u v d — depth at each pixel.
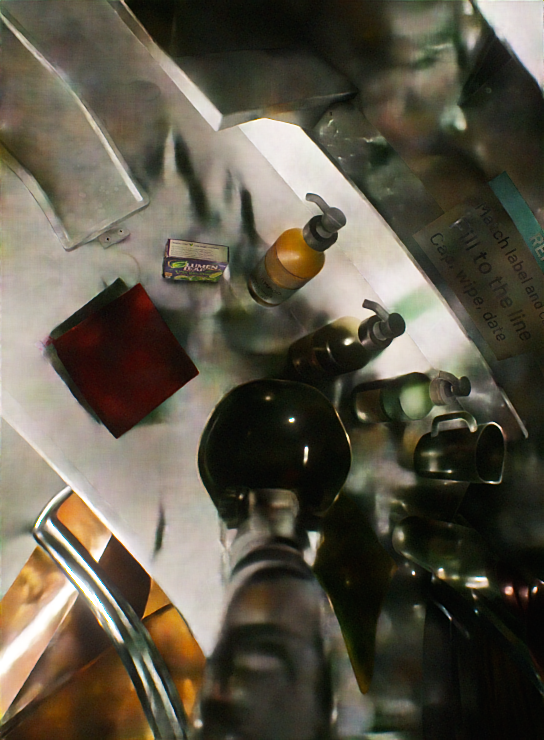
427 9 0.305
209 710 0.072
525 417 0.555
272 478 0.382
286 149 0.571
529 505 0.697
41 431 0.273
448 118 0.381
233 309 0.468
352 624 0.335
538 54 0.138
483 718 1.107
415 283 0.555
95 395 0.313
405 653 0.378
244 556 0.118
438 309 0.552
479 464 0.478
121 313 0.369
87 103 0.430
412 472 0.513
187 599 0.282
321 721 0.071
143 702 0.289
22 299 0.306
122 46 0.534
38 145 0.375
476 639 1.177
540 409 0.518
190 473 0.343
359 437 0.491
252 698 0.073
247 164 0.587
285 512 0.136
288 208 0.597
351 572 0.370
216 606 0.291
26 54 0.420
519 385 0.530
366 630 0.347
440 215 0.474
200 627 0.281
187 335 0.417
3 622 0.697
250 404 0.403
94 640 0.448
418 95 0.387
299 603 0.091
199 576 0.292
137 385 0.347
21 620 0.704
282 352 0.482
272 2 0.277
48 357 0.300
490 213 0.413
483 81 0.293
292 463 0.404
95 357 0.329
